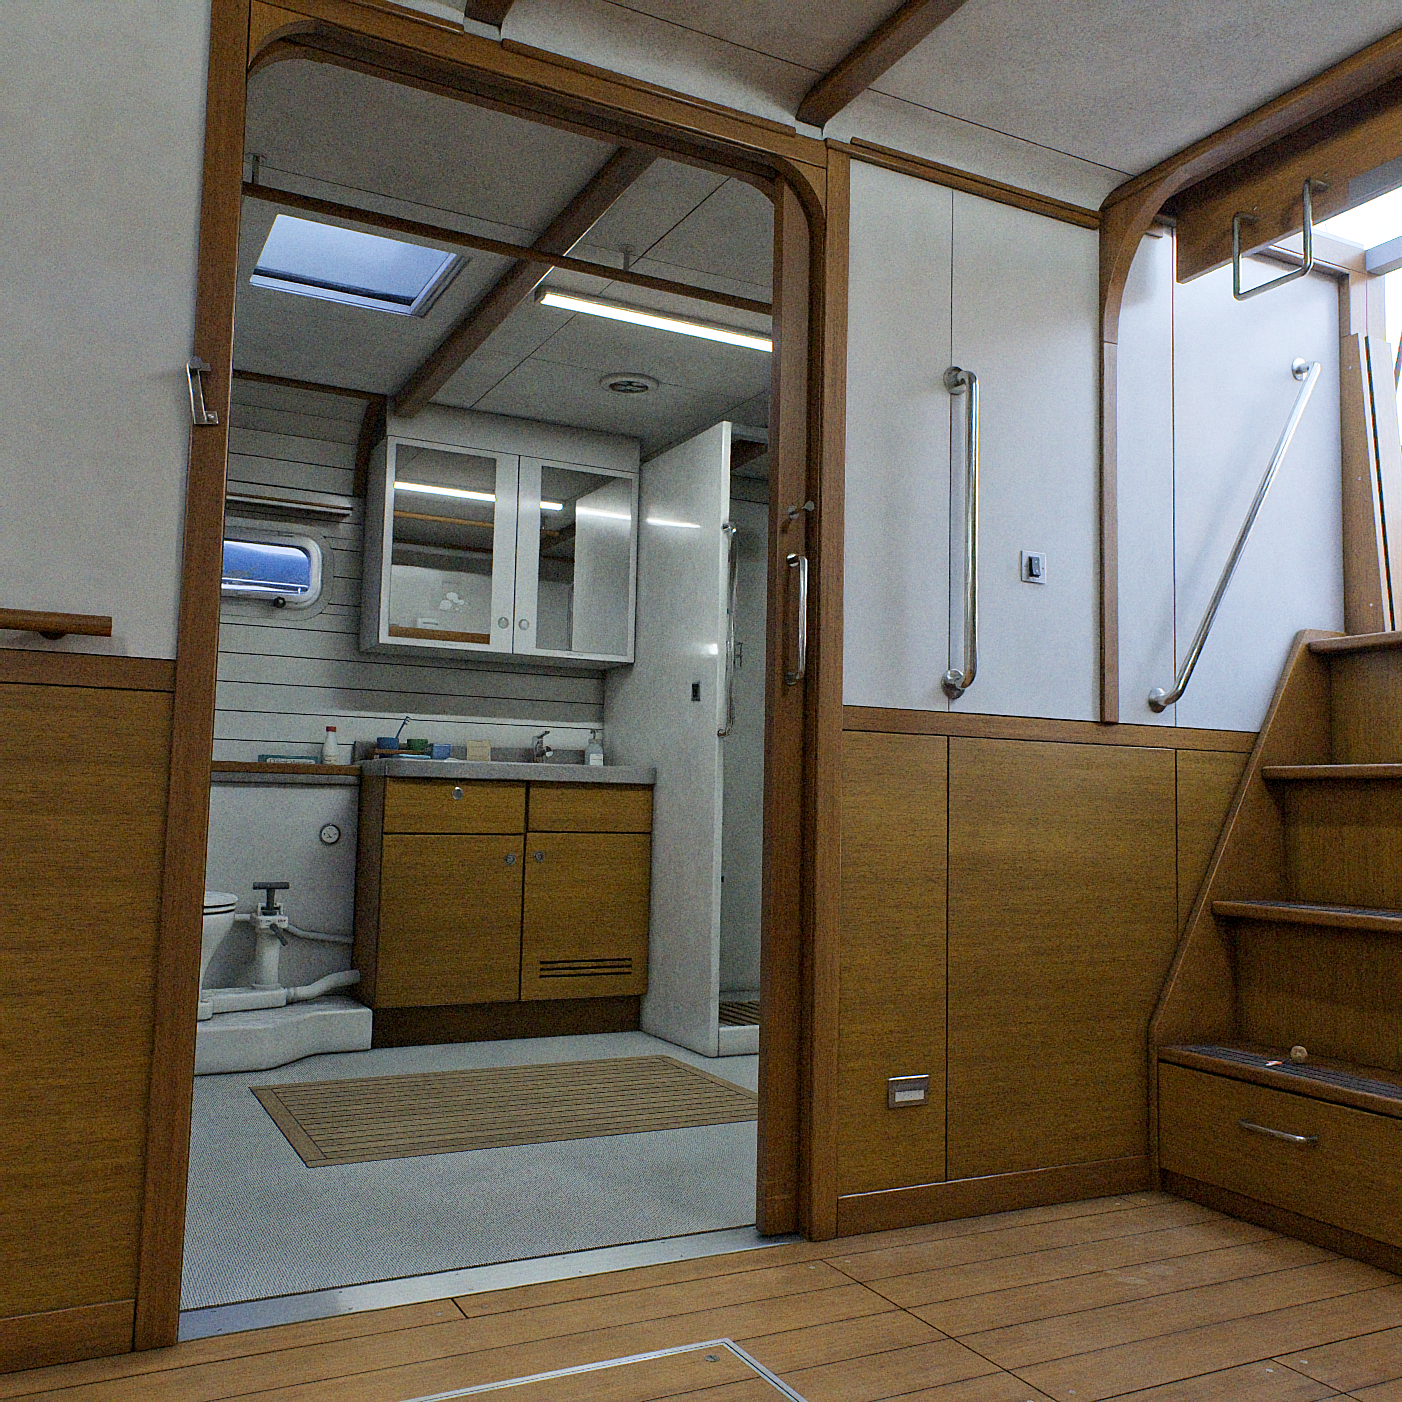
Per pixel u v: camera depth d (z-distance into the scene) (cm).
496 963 402.6
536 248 298.7
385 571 412.7
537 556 437.0
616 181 264.3
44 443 178.6
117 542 182.0
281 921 384.9
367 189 277.5
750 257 306.9
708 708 399.7
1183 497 280.9
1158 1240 231.1
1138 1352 182.8
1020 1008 250.9
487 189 276.1
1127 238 267.6
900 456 246.3
